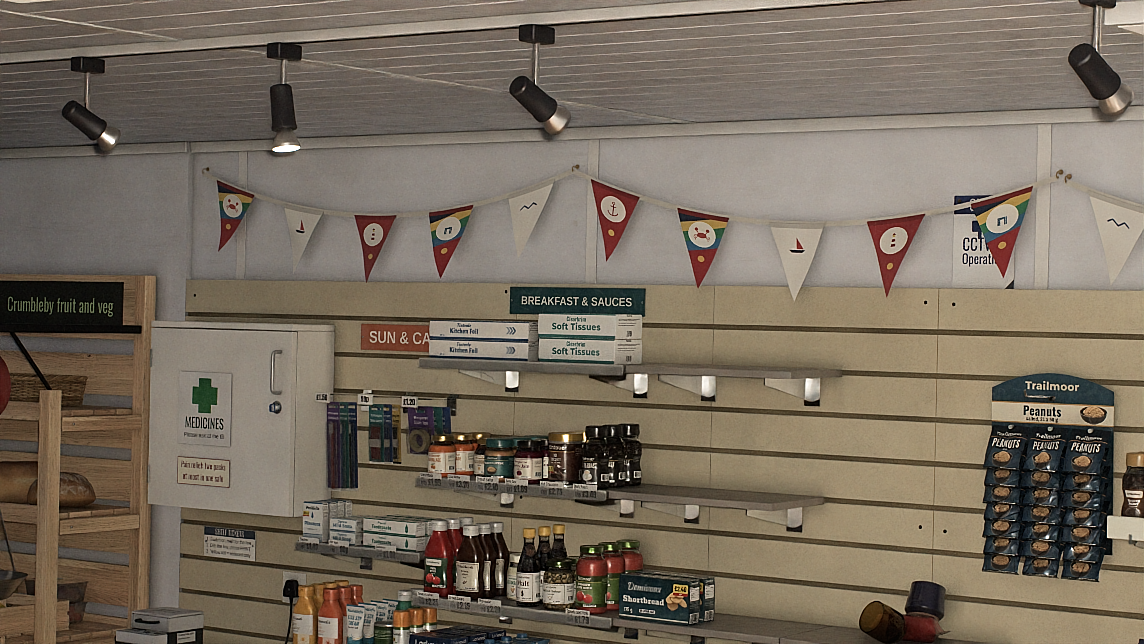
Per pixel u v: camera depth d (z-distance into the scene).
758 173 5.354
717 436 5.391
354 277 6.092
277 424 5.994
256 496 6.036
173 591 6.455
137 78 4.714
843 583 5.188
